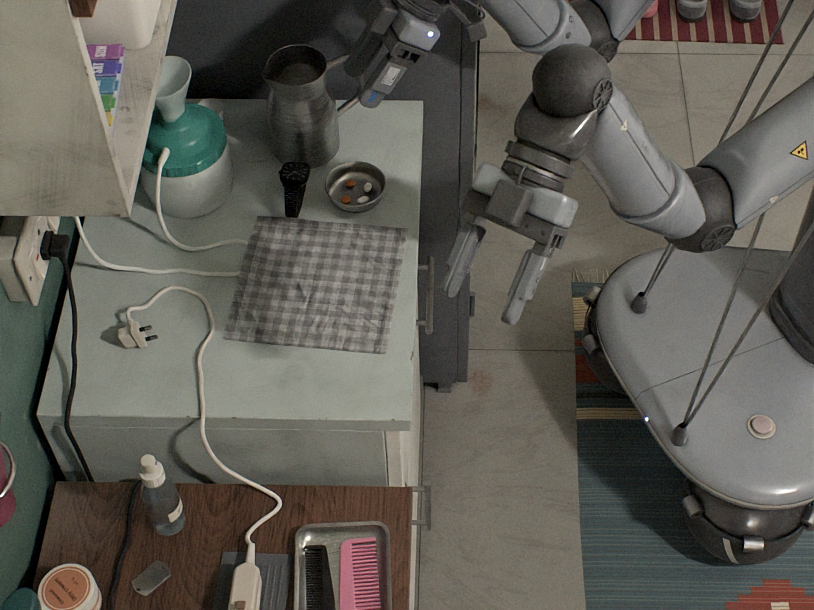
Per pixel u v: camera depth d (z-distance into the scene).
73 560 1.539
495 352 2.623
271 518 1.570
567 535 2.369
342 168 1.738
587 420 2.517
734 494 2.125
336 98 1.892
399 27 1.532
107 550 1.546
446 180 2.026
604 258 2.771
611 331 2.314
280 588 1.510
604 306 2.350
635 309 2.328
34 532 1.571
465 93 1.878
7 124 1.184
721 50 3.172
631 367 2.265
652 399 2.224
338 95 1.887
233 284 1.640
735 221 1.439
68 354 1.576
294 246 1.676
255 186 1.744
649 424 2.218
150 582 1.517
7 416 1.471
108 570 1.530
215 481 1.638
